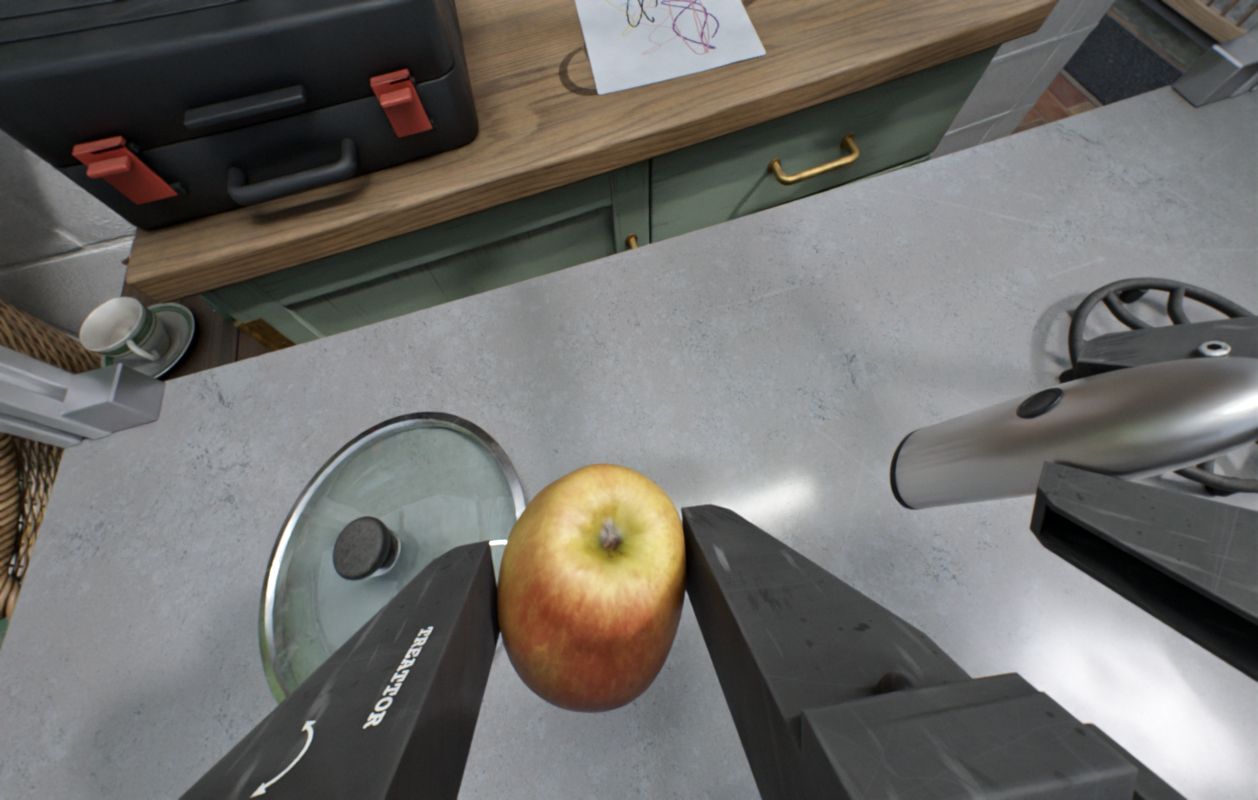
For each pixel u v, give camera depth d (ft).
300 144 1.304
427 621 0.296
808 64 1.560
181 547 1.141
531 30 1.705
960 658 0.980
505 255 1.819
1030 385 1.214
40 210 2.518
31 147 1.141
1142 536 0.408
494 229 1.665
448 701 0.267
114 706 1.015
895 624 0.255
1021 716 0.175
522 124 1.506
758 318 1.330
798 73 1.545
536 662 0.336
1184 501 0.408
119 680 1.034
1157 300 1.296
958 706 0.181
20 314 2.318
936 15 1.626
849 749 0.167
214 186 1.323
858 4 1.675
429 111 1.344
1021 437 0.518
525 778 0.928
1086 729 0.169
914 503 0.673
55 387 1.177
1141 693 0.949
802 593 0.285
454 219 1.493
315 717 0.234
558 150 1.452
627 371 1.279
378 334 1.363
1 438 1.994
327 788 0.197
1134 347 0.508
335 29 1.126
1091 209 1.429
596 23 1.699
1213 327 0.483
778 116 1.605
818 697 0.214
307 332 1.766
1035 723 0.172
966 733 0.170
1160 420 0.414
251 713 0.995
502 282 1.937
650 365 1.284
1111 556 0.462
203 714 1.000
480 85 1.593
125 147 1.163
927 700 0.184
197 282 1.375
